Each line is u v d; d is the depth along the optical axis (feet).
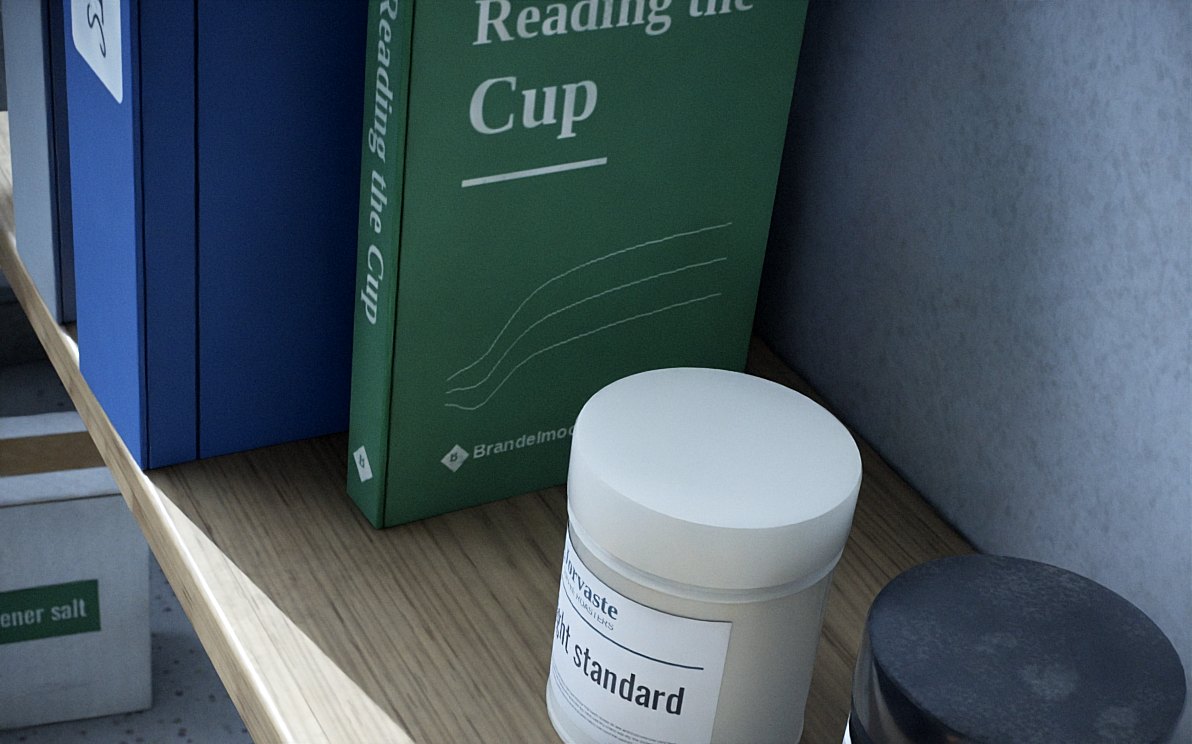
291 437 2.470
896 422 2.578
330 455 2.462
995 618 1.797
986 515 2.449
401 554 2.322
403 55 2.023
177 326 2.303
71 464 4.480
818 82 2.589
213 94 2.166
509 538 2.371
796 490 1.920
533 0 2.065
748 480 1.924
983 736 1.668
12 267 2.796
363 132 2.138
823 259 2.655
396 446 2.296
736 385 2.058
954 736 1.674
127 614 4.631
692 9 2.177
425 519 2.381
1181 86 2.032
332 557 2.303
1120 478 2.223
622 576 1.932
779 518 1.880
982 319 2.384
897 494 2.538
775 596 1.927
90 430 2.562
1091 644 1.783
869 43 2.478
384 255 2.163
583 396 2.405
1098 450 2.246
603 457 1.927
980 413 2.421
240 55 2.156
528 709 2.135
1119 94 2.112
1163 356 2.128
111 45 2.147
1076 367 2.253
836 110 2.566
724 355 2.492
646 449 1.946
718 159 2.312
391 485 2.324
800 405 2.042
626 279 2.339
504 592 2.289
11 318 5.824
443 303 2.219
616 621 1.965
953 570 1.847
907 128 2.443
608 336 2.373
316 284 2.364
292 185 2.275
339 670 2.150
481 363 2.294
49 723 4.742
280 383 2.417
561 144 2.184
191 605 2.282
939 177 2.406
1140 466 2.191
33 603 4.518
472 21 2.041
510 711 2.130
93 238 2.359
